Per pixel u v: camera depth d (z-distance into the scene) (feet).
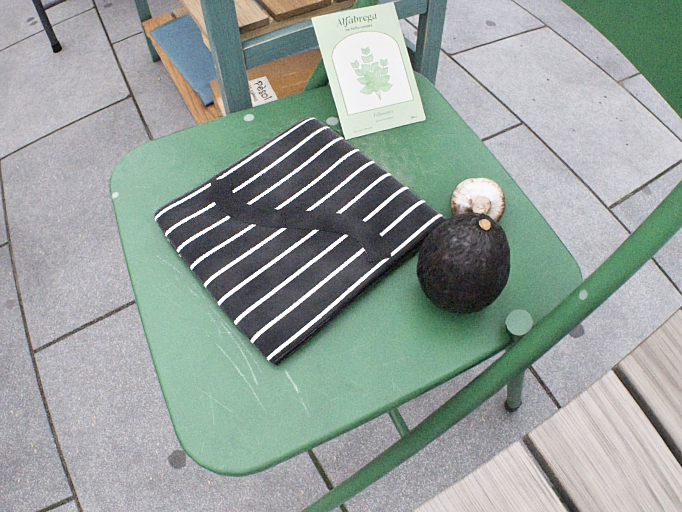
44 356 2.886
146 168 1.679
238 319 1.335
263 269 1.421
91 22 4.854
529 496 0.696
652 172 3.630
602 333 2.931
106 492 2.467
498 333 1.350
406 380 1.287
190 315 1.389
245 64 1.948
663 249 3.248
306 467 2.568
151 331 1.363
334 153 1.635
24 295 3.112
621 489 0.688
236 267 1.416
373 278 1.393
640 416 0.750
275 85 2.824
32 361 2.865
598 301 1.100
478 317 1.376
